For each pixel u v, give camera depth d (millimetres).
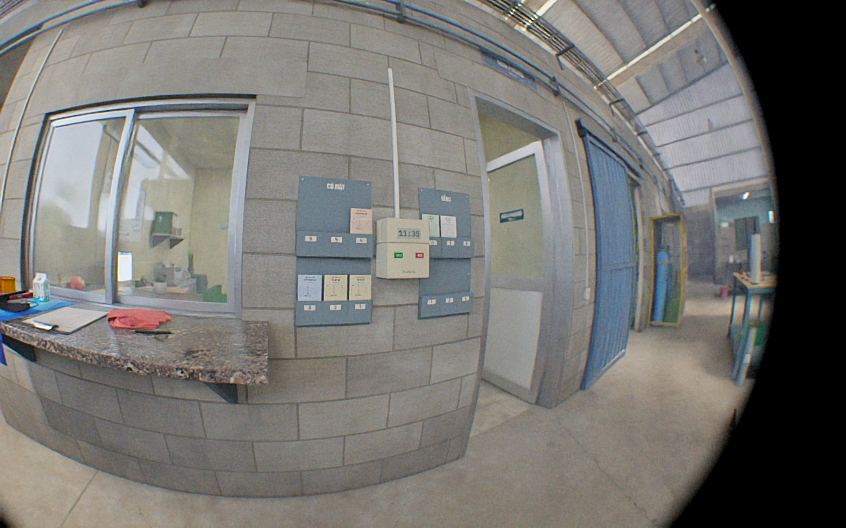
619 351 1697
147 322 702
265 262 966
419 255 991
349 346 1017
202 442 828
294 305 979
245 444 874
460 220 1183
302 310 957
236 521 659
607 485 426
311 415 955
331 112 1072
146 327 655
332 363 996
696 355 794
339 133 1073
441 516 699
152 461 744
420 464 1056
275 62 1025
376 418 1020
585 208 1525
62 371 675
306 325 980
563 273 1504
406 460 1039
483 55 1364
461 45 1328
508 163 2036
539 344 1590
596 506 350
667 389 761
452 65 1276
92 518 316
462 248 1145
